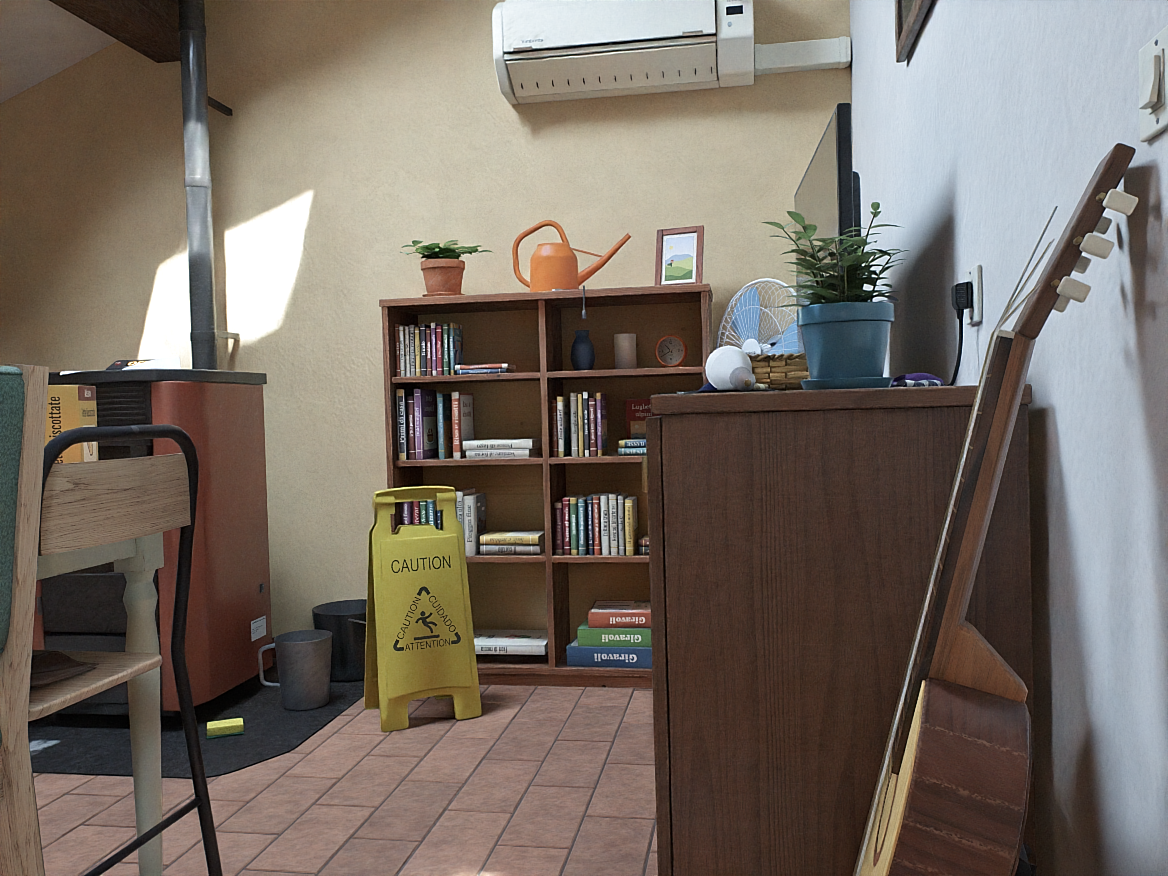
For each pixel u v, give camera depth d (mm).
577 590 3207
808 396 1161
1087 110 979
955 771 817
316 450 3373
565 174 3204
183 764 2376
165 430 1530
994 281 1360
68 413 1627
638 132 3161
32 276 3536
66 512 1331
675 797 1213
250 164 3385
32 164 3524
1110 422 938
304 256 3361
